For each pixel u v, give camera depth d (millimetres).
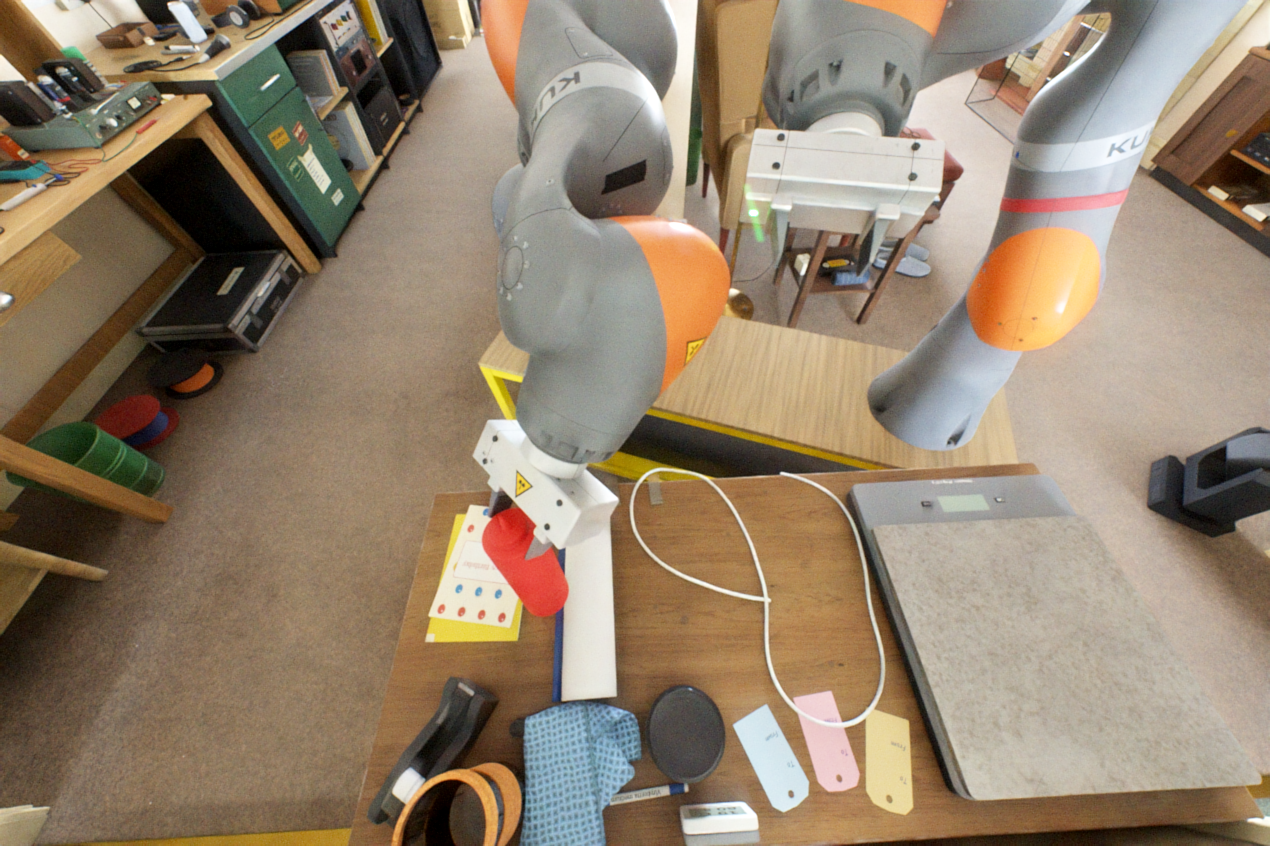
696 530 669
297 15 2105
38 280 1183
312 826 1030
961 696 501
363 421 1714
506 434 383
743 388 1059
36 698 1194
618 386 306
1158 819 470
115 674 1224
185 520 1488
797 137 314
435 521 687
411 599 620
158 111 1585
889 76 300
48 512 1517
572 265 254
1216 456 1364
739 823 421
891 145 303
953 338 832
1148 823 469
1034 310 632
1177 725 481
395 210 2618
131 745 1128
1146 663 516
